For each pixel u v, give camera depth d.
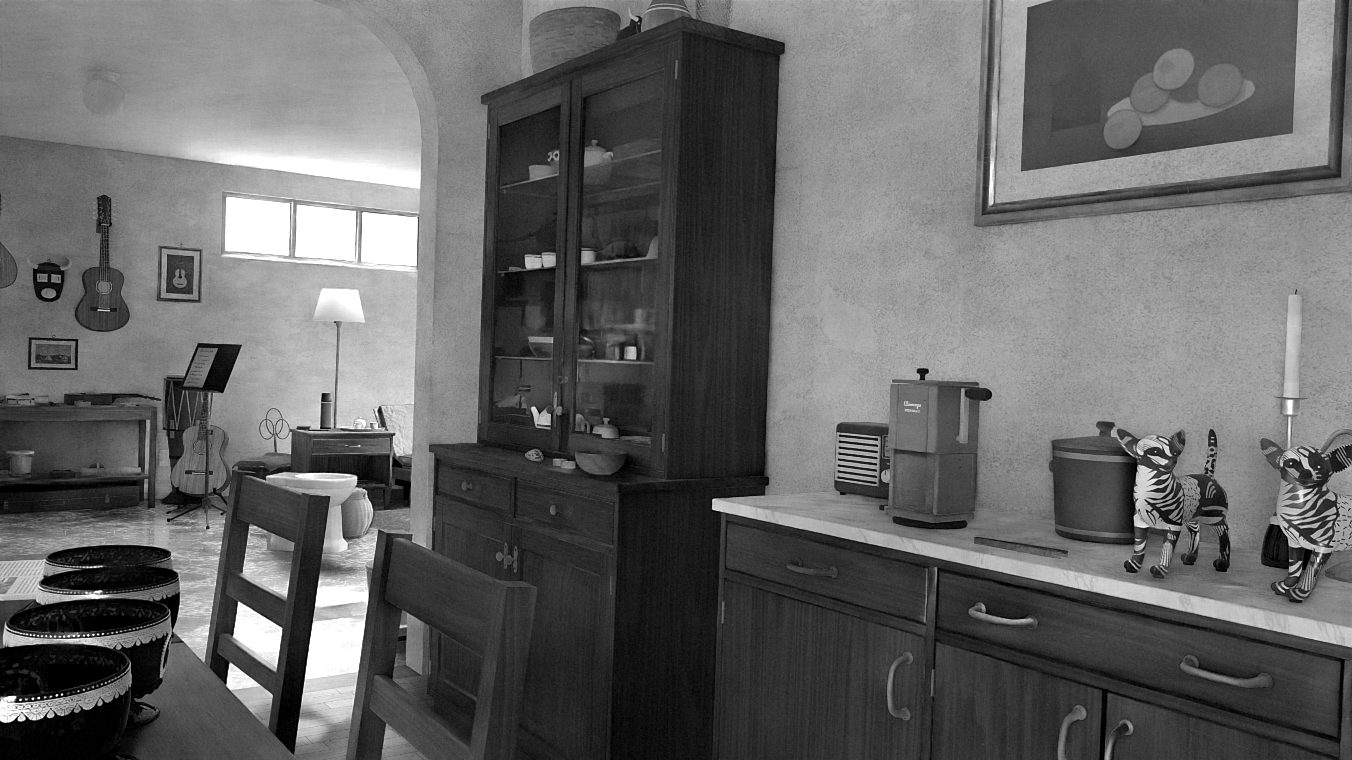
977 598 1.730
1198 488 1.586
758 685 2.156
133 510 7.414
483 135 3.946
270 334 8.431
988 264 2.305
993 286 2.293
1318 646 1.319
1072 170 2.131
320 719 3.388
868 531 1.903
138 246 7.864
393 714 1.313
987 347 2.303
